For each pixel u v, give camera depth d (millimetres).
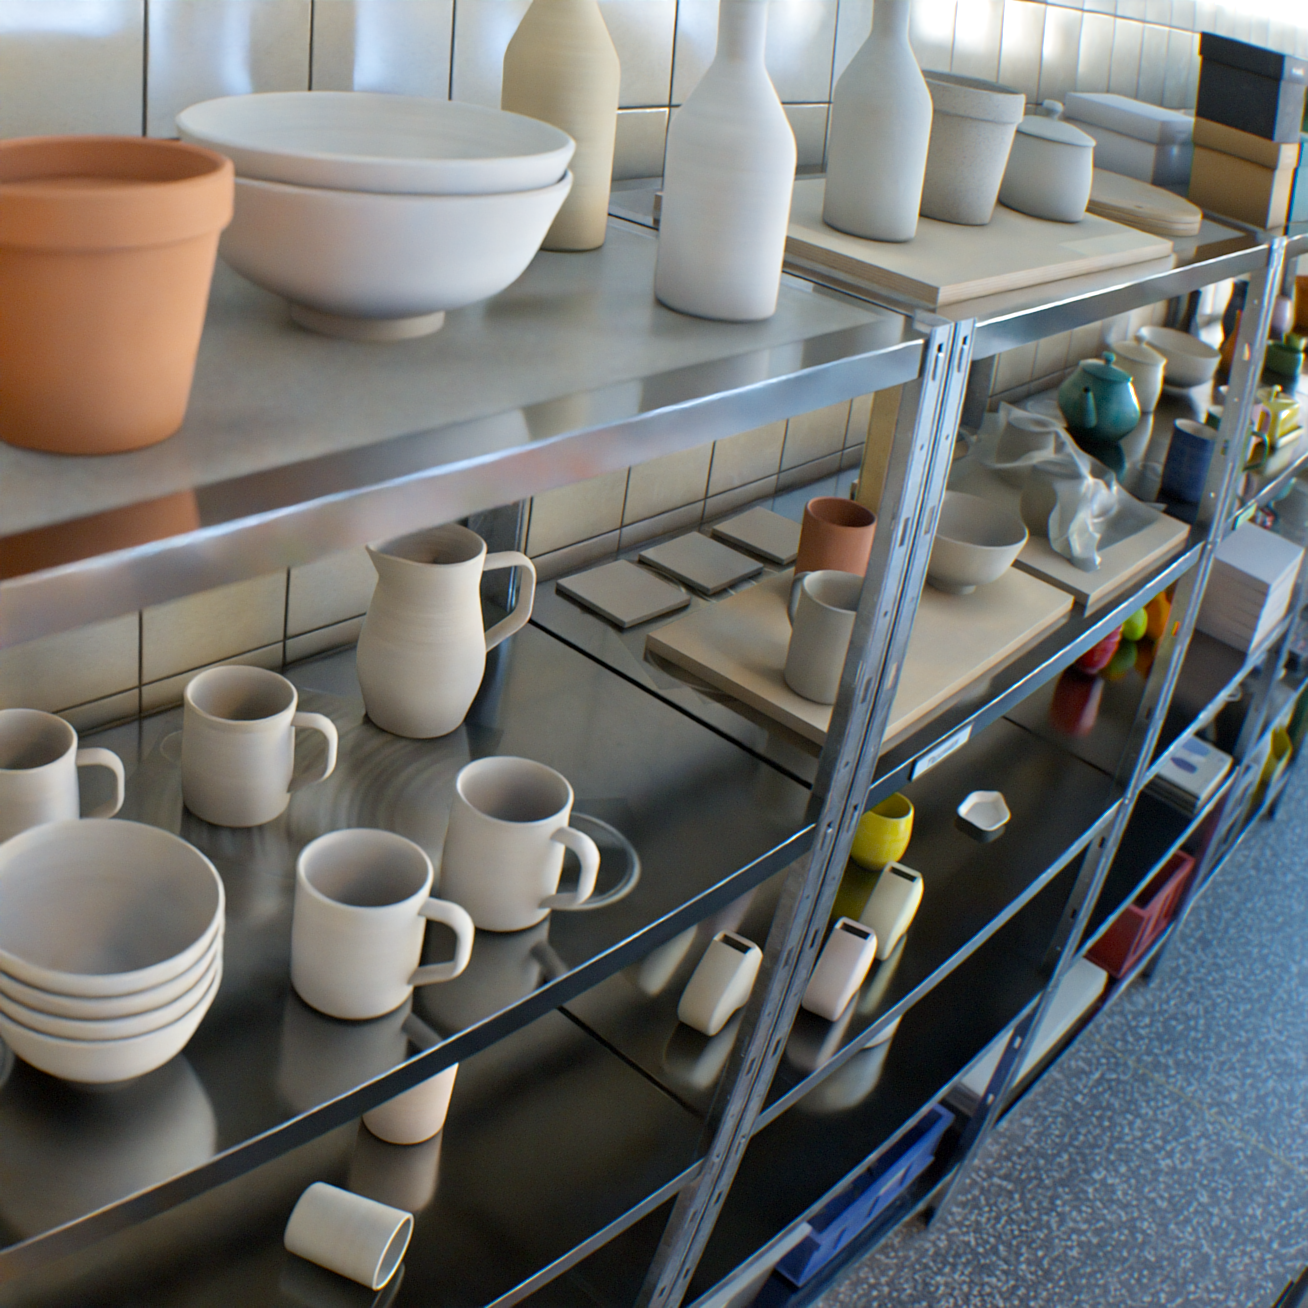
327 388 801
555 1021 1472
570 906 978
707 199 909
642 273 1045
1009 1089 2080
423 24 1180
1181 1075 2419
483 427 754
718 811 1130
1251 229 1514
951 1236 2160
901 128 1084
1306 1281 1203
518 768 1034
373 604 1219
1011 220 1277
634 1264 1558
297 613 1344
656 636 1361
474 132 950
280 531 662
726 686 1295
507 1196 1256
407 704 1206
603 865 1072
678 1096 1363
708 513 1665
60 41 1012
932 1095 1762
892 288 1049
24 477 687
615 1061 1413
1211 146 1565
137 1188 796
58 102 1029
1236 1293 1875
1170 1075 2425
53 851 909
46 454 712
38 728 1088
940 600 1427
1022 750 1906
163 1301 1153
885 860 1655
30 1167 808
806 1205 1614
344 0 1129
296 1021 927
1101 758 1875
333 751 1105
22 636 605
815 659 1233
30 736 1093
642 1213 1249
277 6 1097
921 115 1082
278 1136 845
